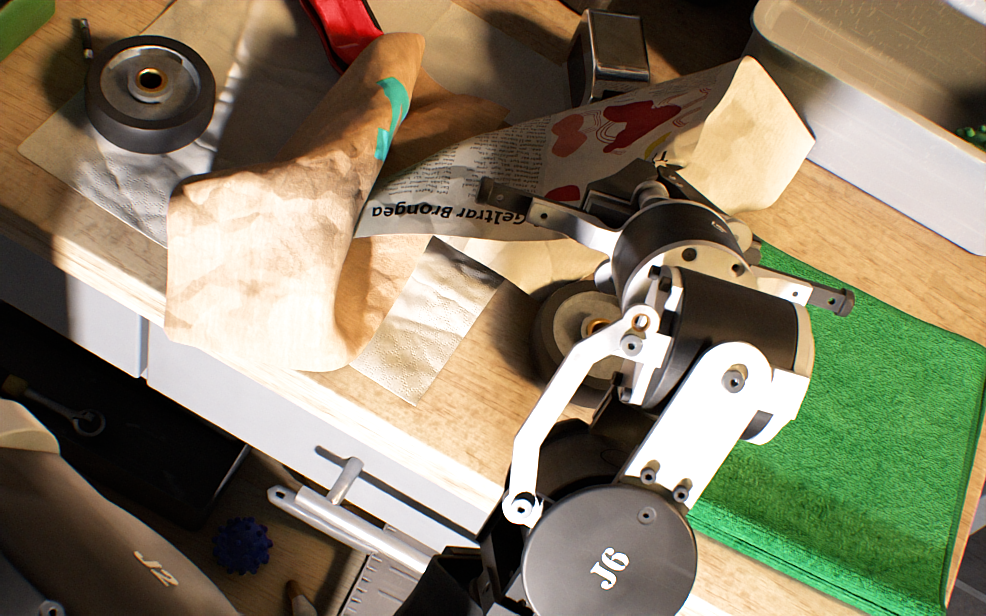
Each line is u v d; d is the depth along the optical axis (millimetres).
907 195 864
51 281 814
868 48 951
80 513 340
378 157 706
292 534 1400
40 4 765
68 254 729
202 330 712
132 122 736
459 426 723
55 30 788
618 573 465
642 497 458
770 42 807
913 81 949
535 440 466
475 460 715
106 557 325
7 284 848
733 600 711
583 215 573
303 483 1432
